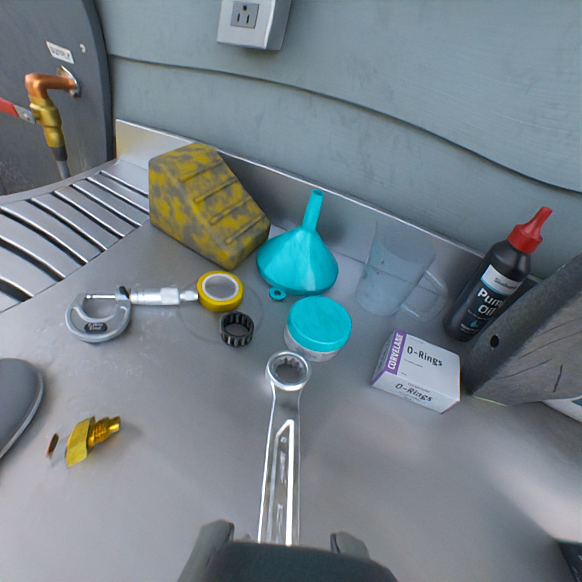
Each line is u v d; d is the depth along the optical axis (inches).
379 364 10.33
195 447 7.02
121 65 17.22
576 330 7.38
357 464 7.46
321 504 6.58
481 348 9.54
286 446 7.27
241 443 7.41
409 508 6.94
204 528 3.55
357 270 15.39
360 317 12.77
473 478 7.82
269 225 15.33
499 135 10.87
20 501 5.99
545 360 8.01
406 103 12.00
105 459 6.43
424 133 12.61
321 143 14.74
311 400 9.12
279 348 10.71
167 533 5.82
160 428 7.16
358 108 13.33
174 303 10.88
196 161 13.80
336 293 13.73
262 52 13.32
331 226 15.75
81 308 9.14
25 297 14.09
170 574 5.55
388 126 13.15
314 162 15.29
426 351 10.22
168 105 17.12
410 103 11.93
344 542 3.50
